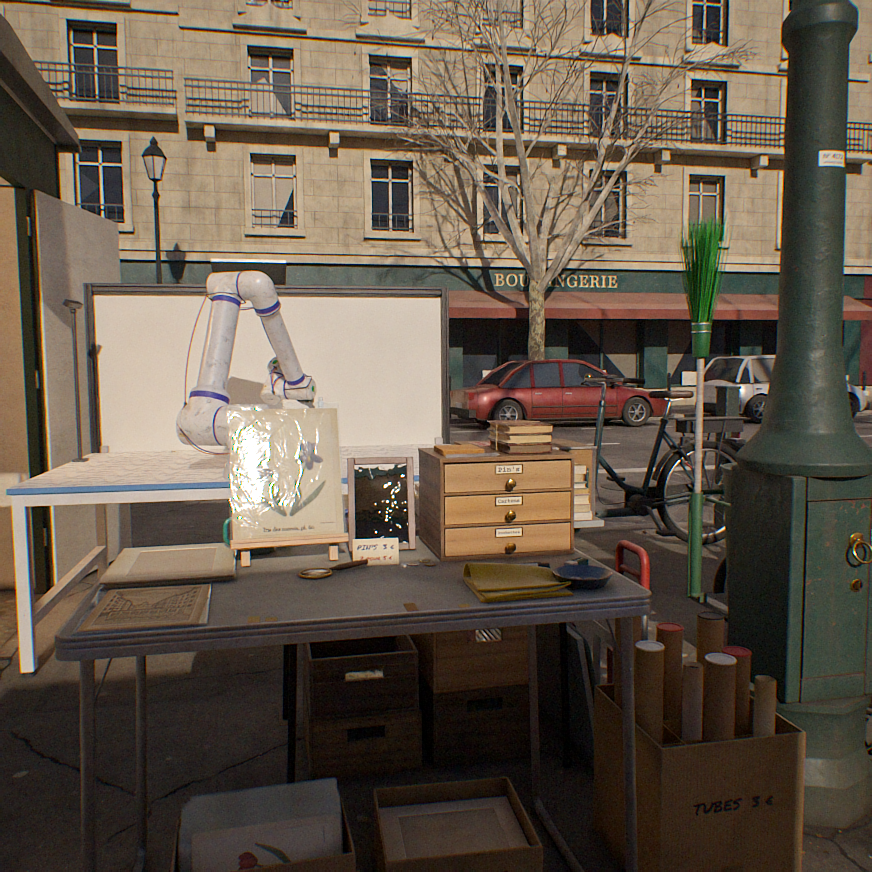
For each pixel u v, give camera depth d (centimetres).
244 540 159.3
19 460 399.8
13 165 367.4
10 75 349.5
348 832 156.8
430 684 223.3
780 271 198.6
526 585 140.0
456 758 222.3
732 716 163.4
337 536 164.1
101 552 399.3
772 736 162.2
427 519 177.7
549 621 135.1
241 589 144.9
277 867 146.6
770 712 165.9
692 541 305.8
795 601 189.2
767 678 168.8
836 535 190.0
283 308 421.8
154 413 414.1
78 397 366.5
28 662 290.0
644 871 165.6
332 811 158.1
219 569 154.3
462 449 169.5
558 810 199.7
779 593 192.4
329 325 427.1
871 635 194.5
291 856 154.0
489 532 166.3
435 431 442.9
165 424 415.6
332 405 431.0
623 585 145.3
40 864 179.5
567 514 169.6
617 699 183.3
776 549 193.1
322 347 427.4
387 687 216.0
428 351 438.3
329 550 166.1
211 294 324.3
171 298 410.9
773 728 166.7
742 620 207.9
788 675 190.6
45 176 421.8
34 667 291.4
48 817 198.6
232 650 316.7
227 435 302.2
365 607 133.1
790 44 191.9
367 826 193.4
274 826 154.3
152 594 140.5
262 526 163.4
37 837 190.0
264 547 161.8
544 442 171.3
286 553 173.5
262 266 451.4
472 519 165.3
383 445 435.9
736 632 210.7
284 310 422.0
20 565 286.7
